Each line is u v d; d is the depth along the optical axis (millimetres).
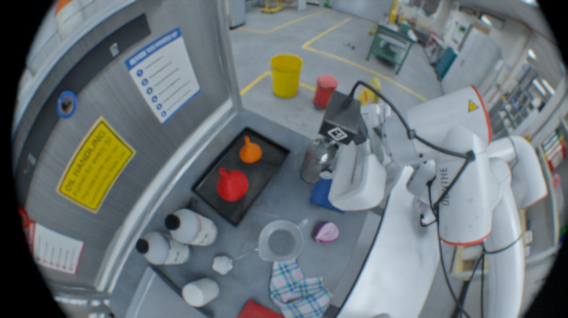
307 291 416
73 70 112
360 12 5516
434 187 249
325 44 3218
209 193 570
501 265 67
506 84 1123
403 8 4395
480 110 102
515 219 77
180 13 338
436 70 3362
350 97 202
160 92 437
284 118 1935
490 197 98
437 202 152
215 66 617
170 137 566
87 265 186
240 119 771
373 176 209
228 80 714
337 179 256
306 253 490
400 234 618
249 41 3111
